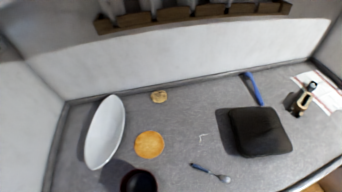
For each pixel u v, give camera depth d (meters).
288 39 0.607
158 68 0.614
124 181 0.377
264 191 0.350
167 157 0.472
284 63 0.739
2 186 0.239
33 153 0.392
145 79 0.654
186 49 0.560
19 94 0.396
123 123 0.540
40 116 0.477
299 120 0.504
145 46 0.514
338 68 0.599
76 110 0.654
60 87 0.586
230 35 0.539
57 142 0.517
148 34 0.477
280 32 0.564
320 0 0.439
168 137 0.526
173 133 0.537
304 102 0.536
